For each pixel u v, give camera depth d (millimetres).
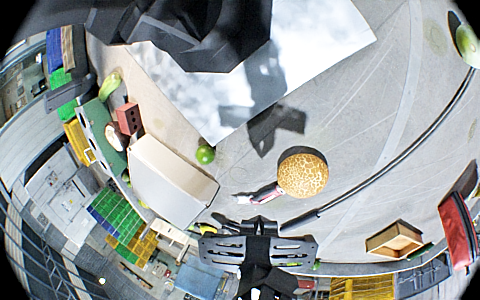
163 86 290
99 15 54
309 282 2554
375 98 200
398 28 112
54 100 208
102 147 414
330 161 299
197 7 123
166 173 375
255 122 301
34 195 1424
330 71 207
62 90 222
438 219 256
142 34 115
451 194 187
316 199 371
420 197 256
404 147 219
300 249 164
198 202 381
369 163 270
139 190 483
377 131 229
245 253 163
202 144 375
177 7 109
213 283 582
